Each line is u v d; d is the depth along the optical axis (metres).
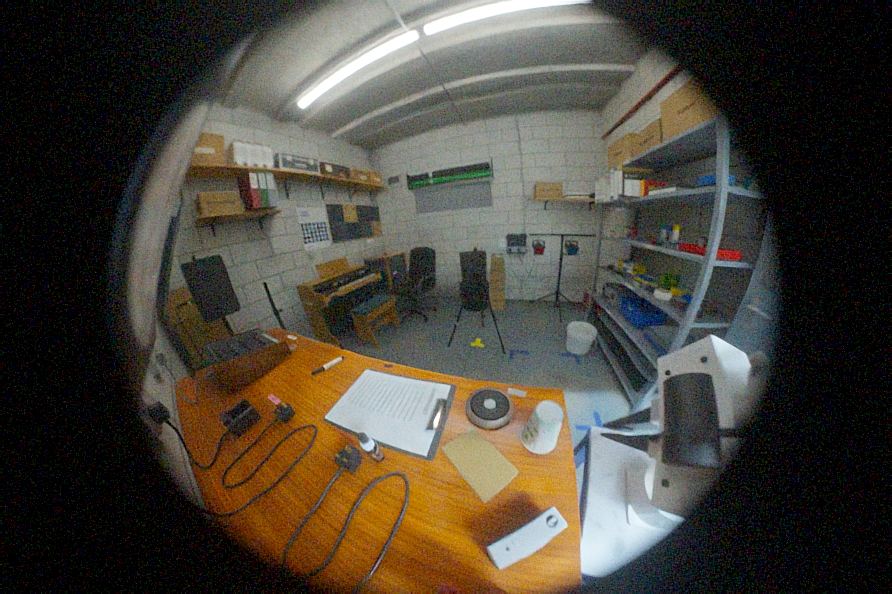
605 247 2.233
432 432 0.358
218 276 0.773
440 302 3.332
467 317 2.697
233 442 0.268
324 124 1.773
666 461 0.057
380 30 0.674
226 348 0.506
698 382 0.067
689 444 0.050
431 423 0.372
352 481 0.249
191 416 0.293
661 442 0.075
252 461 0.241
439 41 0.844
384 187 2.997
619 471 0.240
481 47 0.875
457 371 1.674
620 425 0.135
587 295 2.462
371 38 0.728
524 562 0.115
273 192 1.282
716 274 0.618
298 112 1.378
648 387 0.793
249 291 1.441
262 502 0.169
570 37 0.665
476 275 1.764
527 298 3.057
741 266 0.381
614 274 1.429
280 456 0.271
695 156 0.555
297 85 0.996
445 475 0.266
